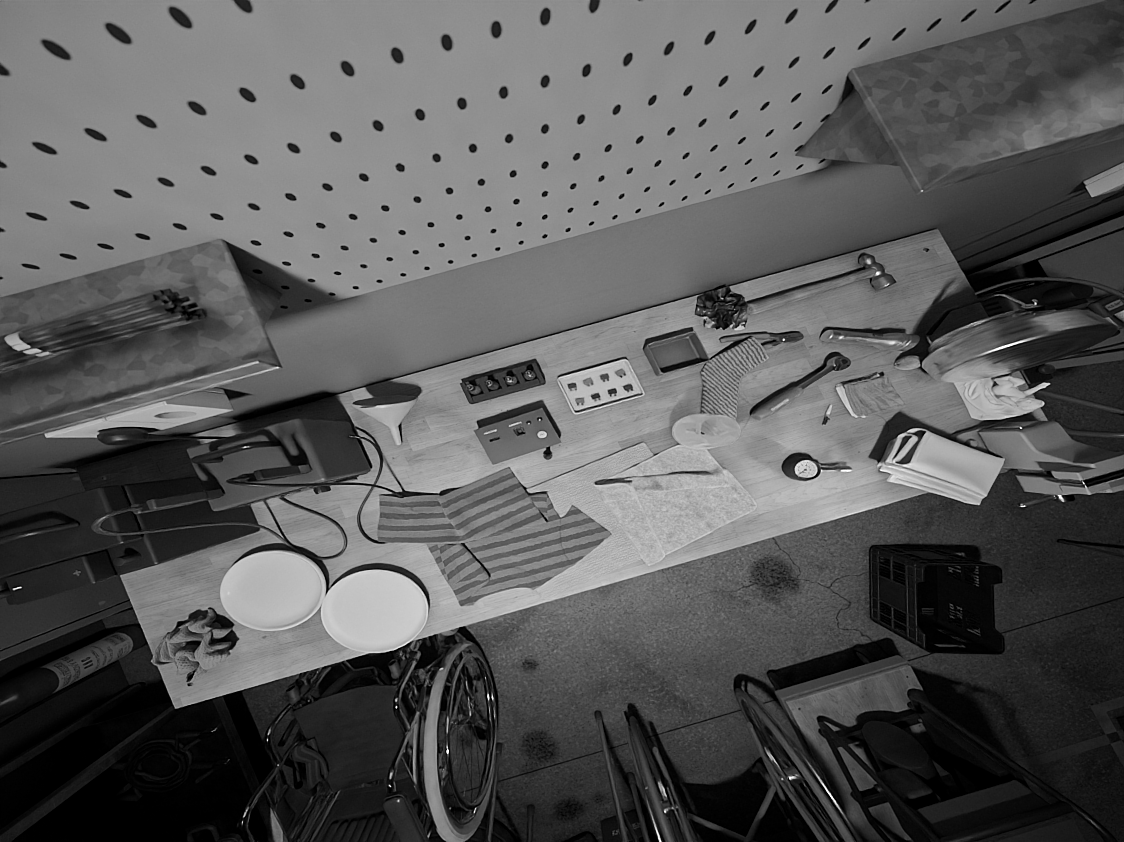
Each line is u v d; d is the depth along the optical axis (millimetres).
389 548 604
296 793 909
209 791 1222
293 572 593
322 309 337
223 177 168
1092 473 486
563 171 225
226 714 1258
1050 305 912
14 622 513
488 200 232
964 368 528
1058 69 207
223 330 199
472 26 136
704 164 257
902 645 1445
